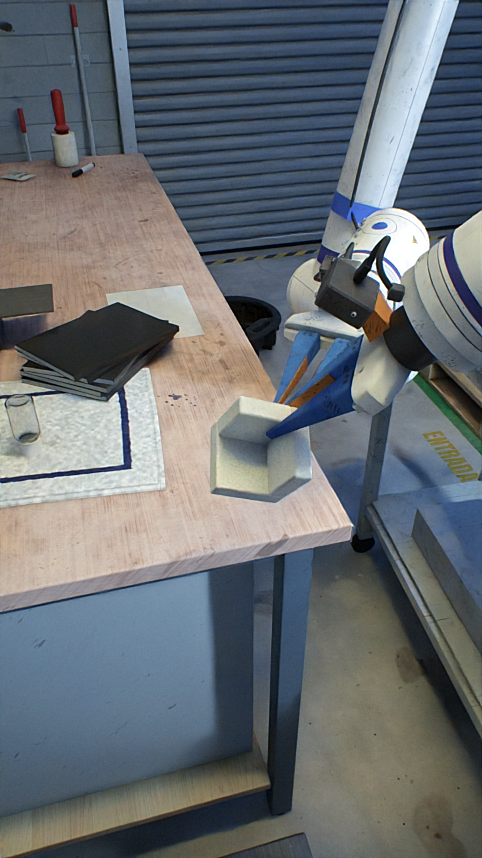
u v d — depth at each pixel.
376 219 0.836
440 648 1.450
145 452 0.941
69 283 1.439
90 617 0.936
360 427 2.466
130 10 3.081
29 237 1.677
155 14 3.120
